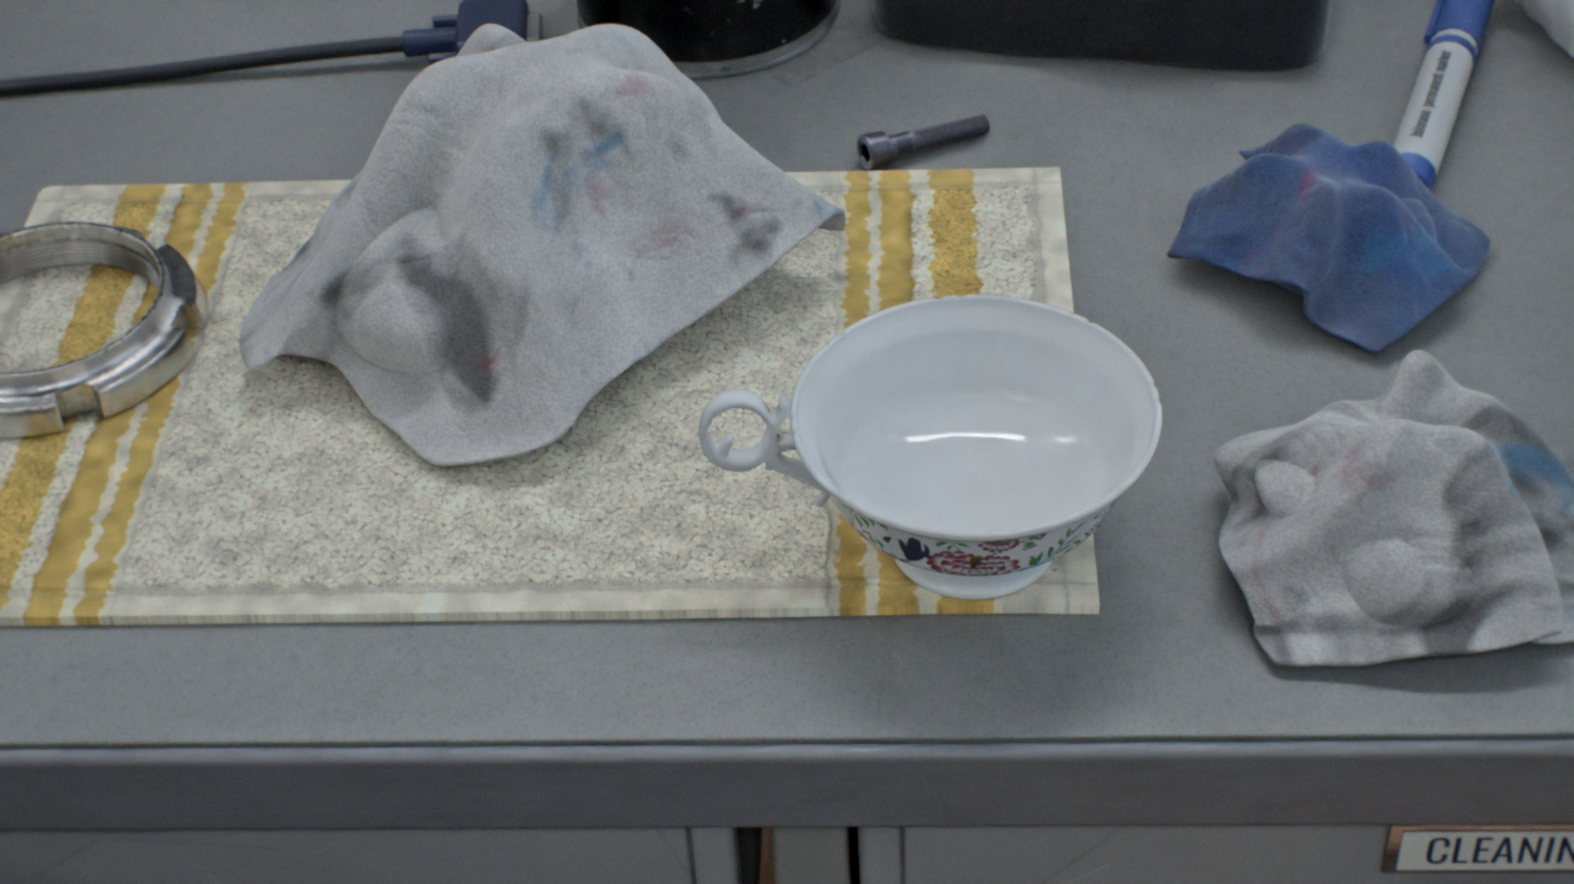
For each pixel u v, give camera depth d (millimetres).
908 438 683
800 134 845
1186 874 695
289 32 913
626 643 662
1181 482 700
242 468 718
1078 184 815
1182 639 653
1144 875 696
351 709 648
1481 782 627
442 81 724
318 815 651
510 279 703
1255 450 668
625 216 728
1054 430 680
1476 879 692
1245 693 637
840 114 853
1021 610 662
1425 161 789
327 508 703
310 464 718
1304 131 759
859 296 767
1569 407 717
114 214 820
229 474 716
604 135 720
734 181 741
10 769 642
